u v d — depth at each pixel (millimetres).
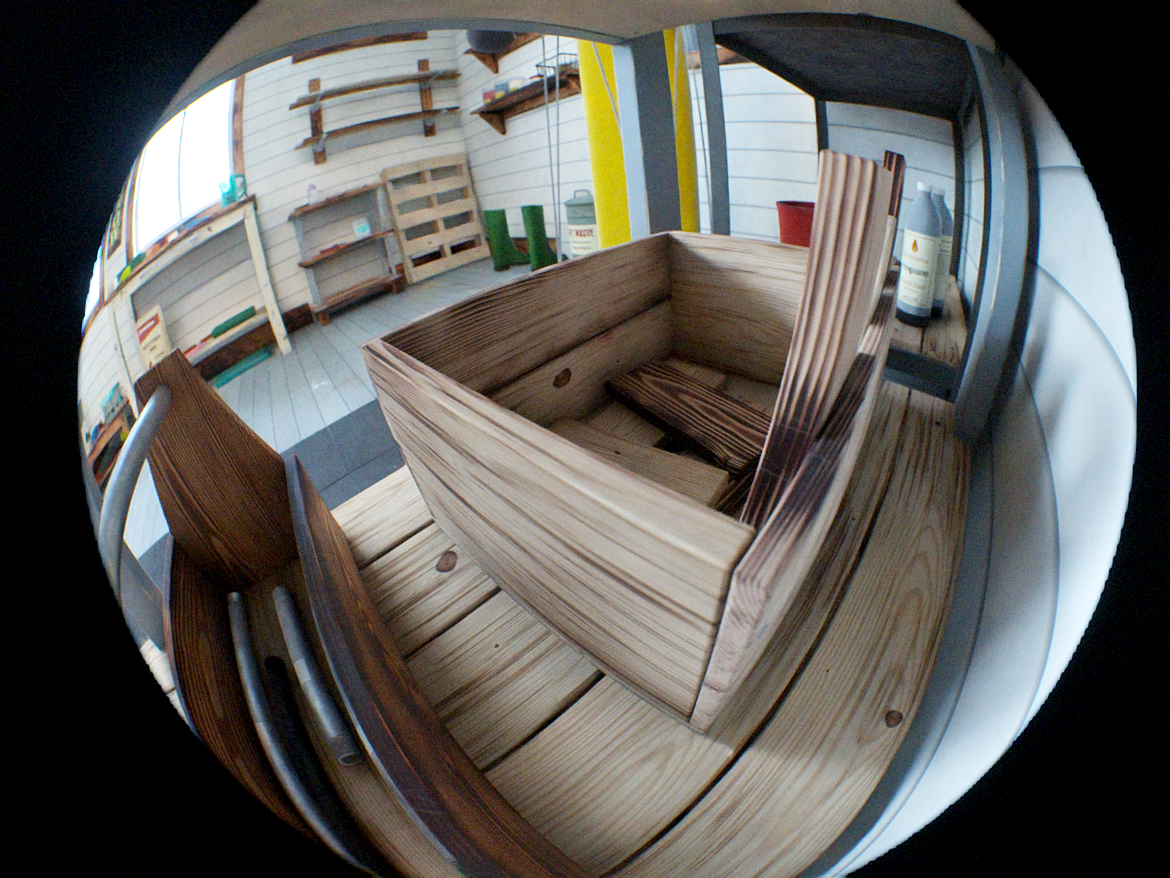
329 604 164
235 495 240
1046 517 136
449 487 240
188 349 1353
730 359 515
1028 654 79
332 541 264
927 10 116
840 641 219
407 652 244
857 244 88
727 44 546
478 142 2288
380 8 177
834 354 108
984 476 326
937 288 585
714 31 472
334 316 2063
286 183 1613
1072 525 93
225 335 1345
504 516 187
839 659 207
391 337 272
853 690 184
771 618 127
